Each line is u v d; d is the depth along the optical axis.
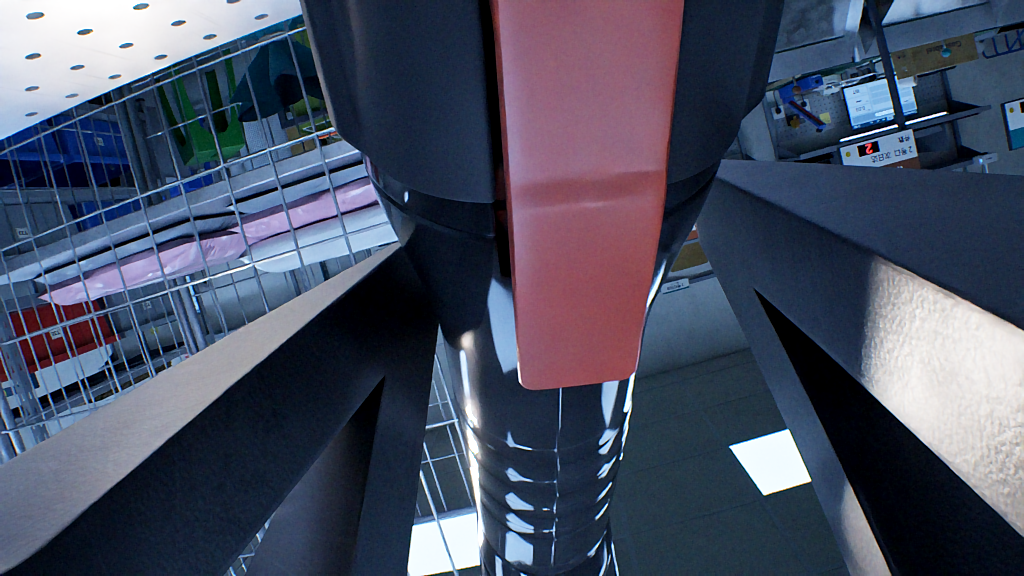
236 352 0.050
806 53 2.118
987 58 4.107
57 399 2.498
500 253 0.050
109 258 0.875
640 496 3.009
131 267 0.864
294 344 0.050
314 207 0.819
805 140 4.405
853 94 4.191
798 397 0.050
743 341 4.640
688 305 4.634
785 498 2.581
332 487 0.057
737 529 2.480
